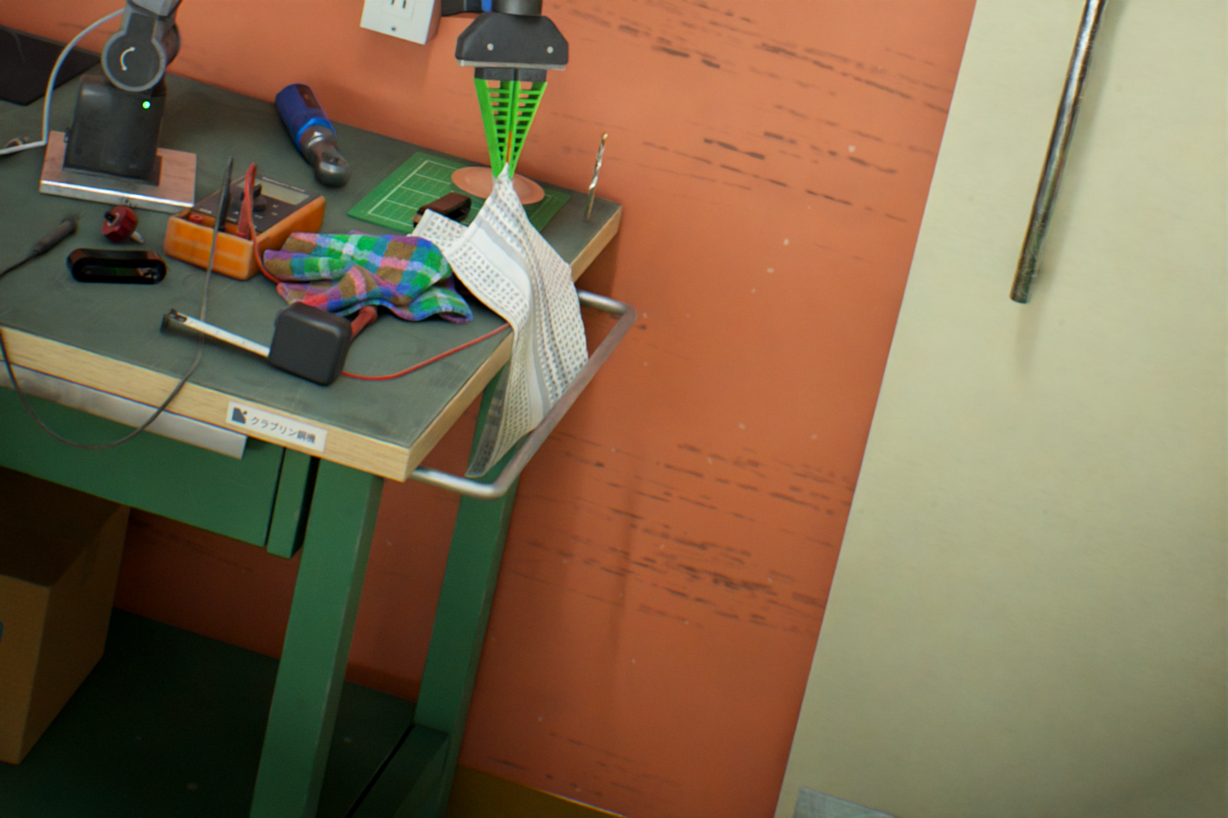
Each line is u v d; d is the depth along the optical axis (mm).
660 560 3482
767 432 3424
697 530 3465
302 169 3265
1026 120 3234
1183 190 3215
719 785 3525
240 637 3611
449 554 3421
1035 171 3244
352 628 2822
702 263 3398
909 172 3328
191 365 2732
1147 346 3258
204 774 3271
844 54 3316
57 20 3495
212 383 2706
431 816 3493
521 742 3565
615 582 3499
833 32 3313
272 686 3476
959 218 3271
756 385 3415
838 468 3415
